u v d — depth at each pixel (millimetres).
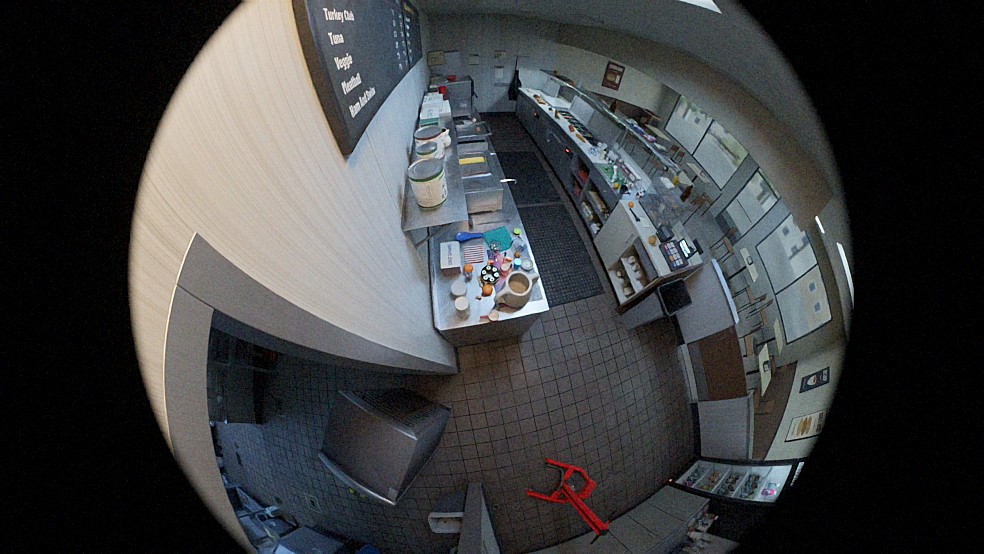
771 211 1474
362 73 320
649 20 452
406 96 955
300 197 225
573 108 2955
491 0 1079
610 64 3049
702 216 3384
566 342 2101
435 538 987
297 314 203
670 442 1427
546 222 2820
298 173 212
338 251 345
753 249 2269
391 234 694
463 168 1652
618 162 2262
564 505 1236
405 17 562
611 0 424
